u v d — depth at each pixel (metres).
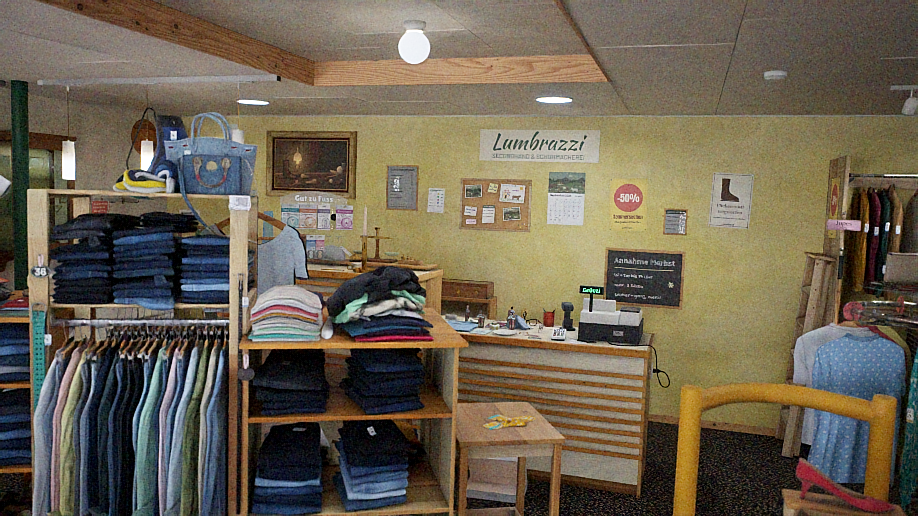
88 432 2.686
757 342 5.619
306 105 5.859
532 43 3.933
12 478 4.344
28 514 3.421
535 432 3.214
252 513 2.803
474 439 3.094
